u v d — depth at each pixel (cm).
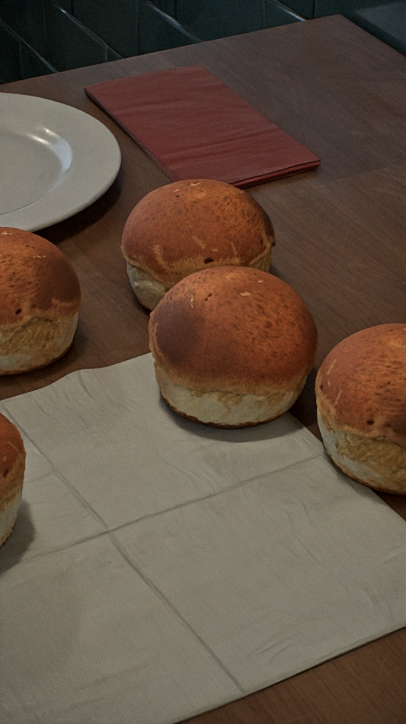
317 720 81.3
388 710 81.8
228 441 100.2
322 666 84.3
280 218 123.2
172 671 84.0
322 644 85.5
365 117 137.3
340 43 150.1
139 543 92.4
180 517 94.3
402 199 125.4
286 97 140.7
